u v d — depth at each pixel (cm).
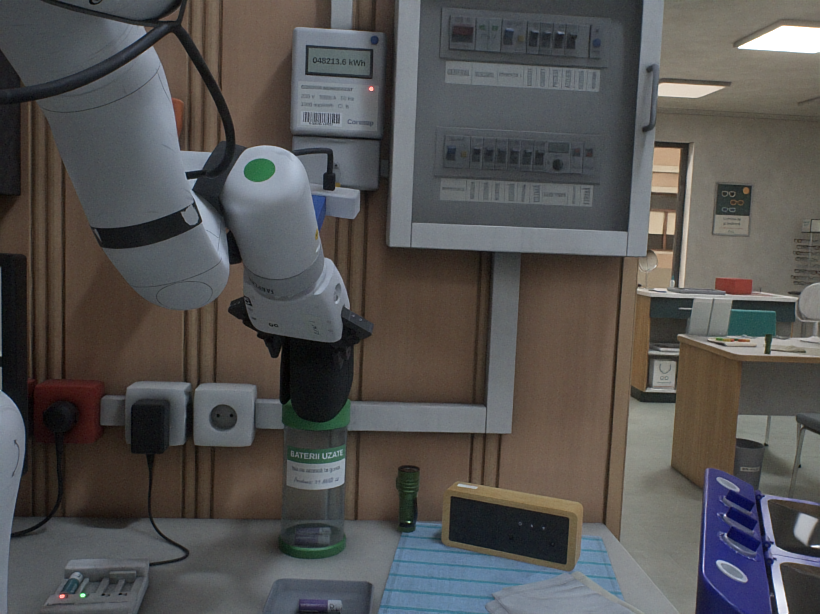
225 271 59.9
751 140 790.0
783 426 526.1
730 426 357.2
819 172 799.0
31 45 43.7
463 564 101.1
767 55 545.7
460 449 115.9
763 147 791.7
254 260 66.7
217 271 58.8
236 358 111.9
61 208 108.1
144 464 112.3
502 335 112.2
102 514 112.5
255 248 64.8
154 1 39.5
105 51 45.8
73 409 105.0
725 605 105.8
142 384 108.7
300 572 97.1
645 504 358.3
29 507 111.6
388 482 115.5
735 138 788.5
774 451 460.8
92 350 110.2
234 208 61.1
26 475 111.1
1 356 87.1
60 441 104.5
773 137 791.6
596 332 115.8
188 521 112.1
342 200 78.8
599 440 117.5
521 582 96.6
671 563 293.6
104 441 111.5
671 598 264.7
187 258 55.8
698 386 391.5
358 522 114.4
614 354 116.7
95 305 109.6
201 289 59.2
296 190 61.6
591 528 116.0
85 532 106.6
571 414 116.7
